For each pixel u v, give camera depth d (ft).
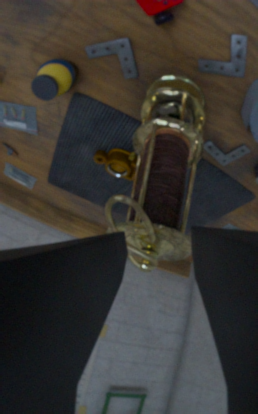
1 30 0.678
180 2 0.488
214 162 1.220
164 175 0.612
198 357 1.948
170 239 0.527
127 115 1.074
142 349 2.054
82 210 2.104
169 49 0.728
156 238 0.531
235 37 0.587
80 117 1.134
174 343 2.236
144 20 0.632
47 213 2.116
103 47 0.758
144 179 0.584
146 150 0.715
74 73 0.834
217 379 1.564
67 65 0.785
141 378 1.899
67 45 0.772
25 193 2.079
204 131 1.055
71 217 2.221
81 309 0.166
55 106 1.104
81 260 0.172
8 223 1.950
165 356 2.122
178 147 0.676
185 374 1.946
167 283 2.508
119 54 0.779
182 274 2.571
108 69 0.867
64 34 0.721
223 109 0.912
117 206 1.868
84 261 0.177
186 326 2.385
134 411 1.676
